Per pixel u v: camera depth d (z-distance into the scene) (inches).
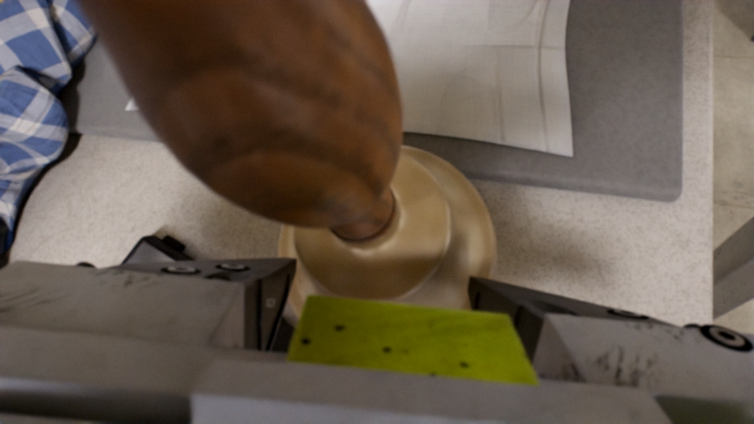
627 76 10.43
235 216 11.68
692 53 10.88
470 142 10.57
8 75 12.50
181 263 4.49
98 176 13.28
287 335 9.50
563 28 11.30
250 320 3.78
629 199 9.73
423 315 2.47
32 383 2.30
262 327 4.29
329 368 2.00
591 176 9.61
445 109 11.03
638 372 2.92
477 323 2.45
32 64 13.45
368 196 2.23
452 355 2.17
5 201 12.67
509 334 2.38
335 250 4.75
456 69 11.47
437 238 4.85
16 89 12.37
